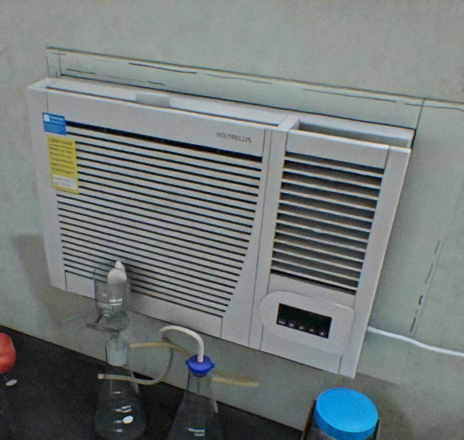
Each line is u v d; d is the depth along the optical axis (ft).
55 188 3.761
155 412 4.559
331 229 3.090
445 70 2.819
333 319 3.327
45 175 3.745
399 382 3.777
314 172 2.965
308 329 3.426
